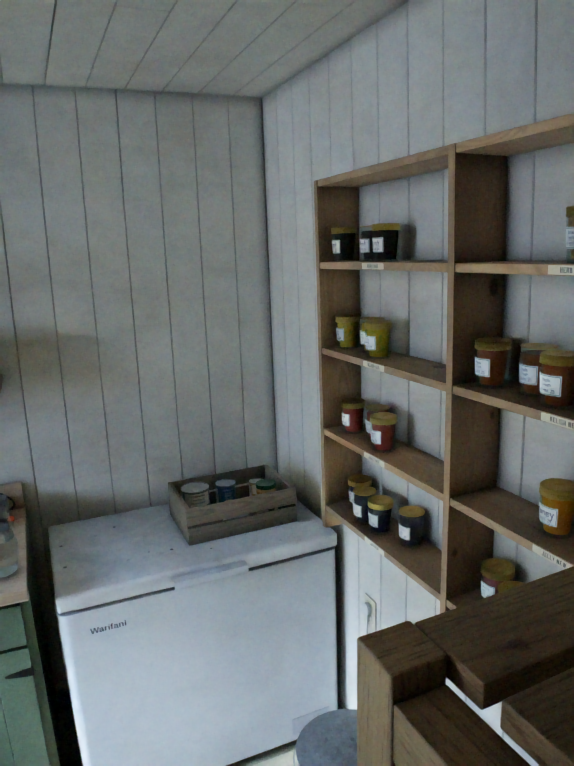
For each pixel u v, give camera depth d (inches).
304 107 77.78
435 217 56.11
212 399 95.62
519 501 49.04
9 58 66.00
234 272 93.41
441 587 52.89
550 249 44.17
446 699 12.39
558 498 41.65
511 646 12.90
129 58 68.84
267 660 79.94
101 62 69.67
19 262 80.47
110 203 83.99
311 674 83.49
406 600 69.04
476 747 11.08
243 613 77.05
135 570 72.30
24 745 67.77
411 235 59.93
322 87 72.72
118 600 70.39
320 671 84.07
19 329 81.98
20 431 84.37
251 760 83.07
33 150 78.68
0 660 64.95
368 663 13.07
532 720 10.76
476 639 13.21
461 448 50.07
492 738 11.27
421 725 11.71
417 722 11.80
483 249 47.37
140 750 74.36
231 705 78.85
